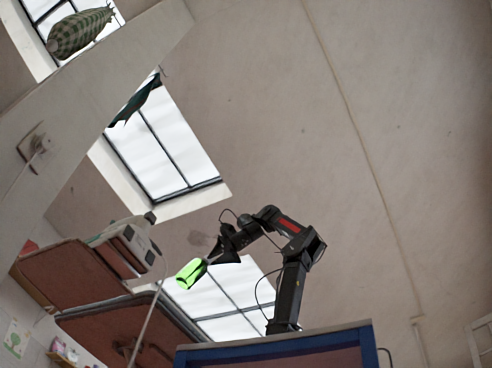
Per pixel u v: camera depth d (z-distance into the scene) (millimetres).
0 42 2334
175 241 3287
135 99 1390
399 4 2147
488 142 2618
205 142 2745
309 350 707
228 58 2404
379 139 2665
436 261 3302
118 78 1153
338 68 2404
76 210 3164
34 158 724
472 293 3561
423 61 2334
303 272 1076
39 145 726
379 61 2360
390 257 3285
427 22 2190
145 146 3180
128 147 3202
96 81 1036
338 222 3088
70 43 1071
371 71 2400
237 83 2495
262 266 3400
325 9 2203
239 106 2583
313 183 2893
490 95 2415
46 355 2620
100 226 3247
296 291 1011
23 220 655
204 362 753
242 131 2685
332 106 2550
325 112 2577
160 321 860
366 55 2344
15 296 2595
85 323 899
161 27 1600
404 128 2606
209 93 2541
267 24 2274
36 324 2675
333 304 3661
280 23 2267
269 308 4226
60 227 3293
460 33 2203
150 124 3035
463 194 2886
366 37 2281
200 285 4095
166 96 2901
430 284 3477
